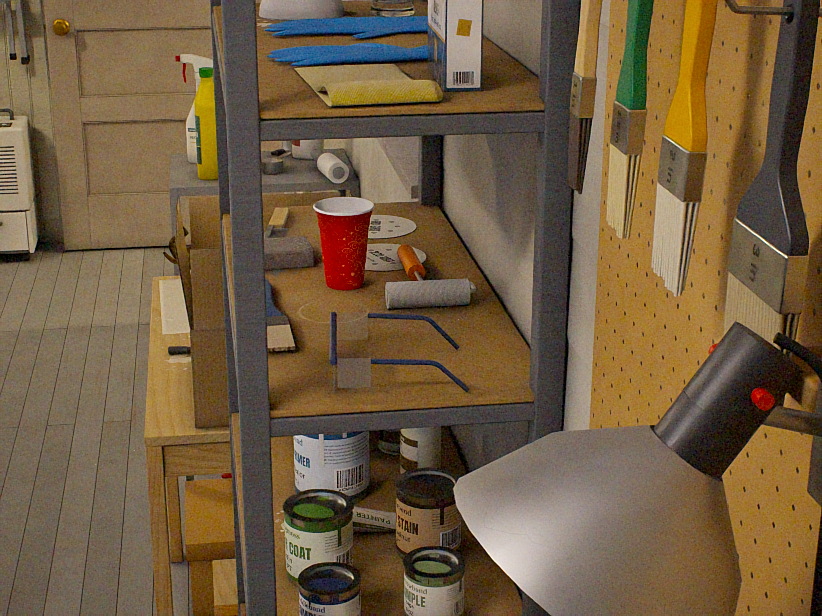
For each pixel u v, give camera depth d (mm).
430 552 1725
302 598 1648
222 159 2150
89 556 3546
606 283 1257
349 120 1379
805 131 830
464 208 2051
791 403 869
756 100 900
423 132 1394
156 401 2609
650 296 1135
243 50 1338
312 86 1472
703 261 1010
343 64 1609
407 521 1823
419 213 2181
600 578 658
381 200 2981
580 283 1438
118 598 3359
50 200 6022
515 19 1665
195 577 3208
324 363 1598
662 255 923
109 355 4833
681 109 883
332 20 1864
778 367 685
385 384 1541
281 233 2059
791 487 876
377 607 1741
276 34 1784
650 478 685
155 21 5672
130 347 4904
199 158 3331
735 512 972
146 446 2468
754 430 700
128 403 4448
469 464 2110
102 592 3385
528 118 1406
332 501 1801
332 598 1629
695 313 1032
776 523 902
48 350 4876
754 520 939
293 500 1795
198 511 3315
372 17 1870
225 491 3411
